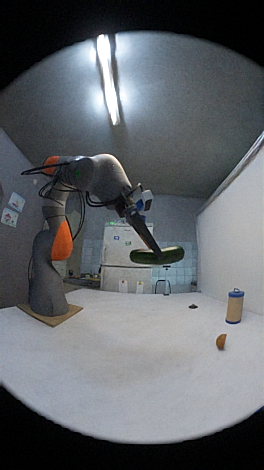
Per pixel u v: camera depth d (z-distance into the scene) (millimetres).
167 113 742
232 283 655
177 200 2265
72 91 344
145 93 525
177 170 1606
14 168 765
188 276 1929
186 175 1693
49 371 86
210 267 996
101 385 109
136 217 268
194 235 2101
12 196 879
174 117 780
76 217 1795
